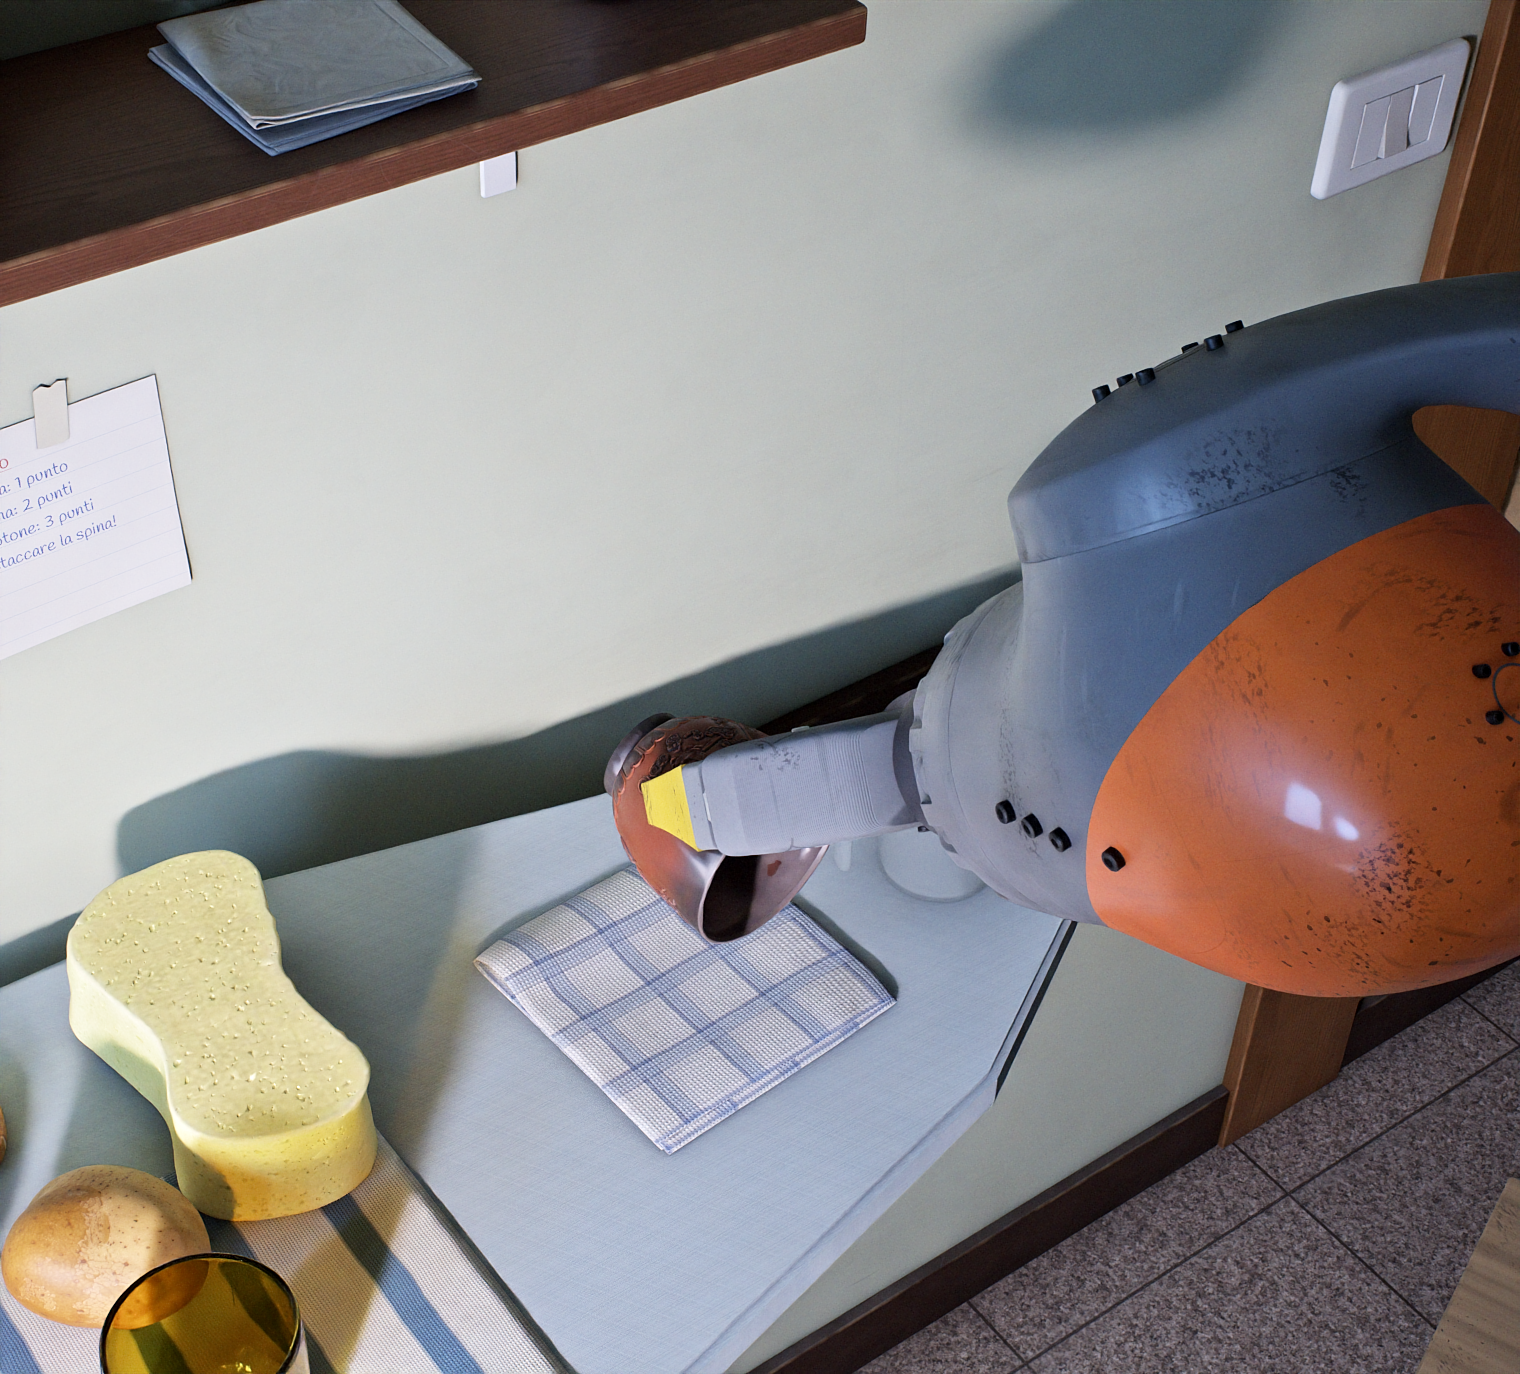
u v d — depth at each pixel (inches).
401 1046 48.31
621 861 52.33
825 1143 46.92
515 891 51.55
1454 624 23.16
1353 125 62.70
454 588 53.01
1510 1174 91.24
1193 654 23.45
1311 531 23.53
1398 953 23.02
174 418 46.23
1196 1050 87.33
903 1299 83.01
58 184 37.43
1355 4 60.69
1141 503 23.94
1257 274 64.34
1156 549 23.89
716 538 57.22
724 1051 48.23
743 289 53.35
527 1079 47.81
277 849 54.10
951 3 52.46
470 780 56.66
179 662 49.53
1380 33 61.91
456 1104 47.29
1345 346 24.05
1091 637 24.28
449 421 50.34
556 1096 47.52
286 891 51.31
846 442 58.14
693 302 52.66
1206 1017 86.39
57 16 40.56
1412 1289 87.27
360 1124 44.90
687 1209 45.66
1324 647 22.98
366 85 39.49
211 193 37.43
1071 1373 84.10
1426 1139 92.28
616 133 48.88
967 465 61.39
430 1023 48.78
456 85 39.74
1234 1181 90.43
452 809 56.83
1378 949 23.07
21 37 40.39
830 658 62.31
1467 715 22.76
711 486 56.15
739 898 37.82
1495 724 22.75
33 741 48.41
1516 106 65.93
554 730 57.47
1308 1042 90.87
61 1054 47.87
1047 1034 80.08
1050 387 61.69
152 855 51.96
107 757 49.76
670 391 53.70
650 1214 45.55
